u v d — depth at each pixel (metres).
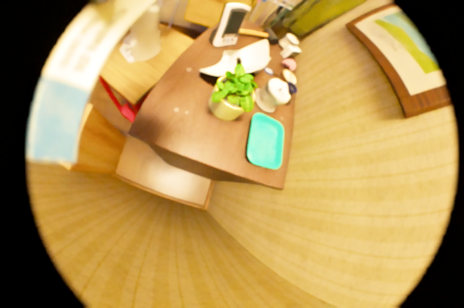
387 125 0.141
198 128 0.272
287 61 0.411
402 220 0.076
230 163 0.294
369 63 0.174
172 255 0.214
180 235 0.339
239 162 0.304
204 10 0.599
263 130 0.342
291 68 0.420
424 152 0.061
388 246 0.079
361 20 0.144
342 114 0.251
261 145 0.333
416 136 0.079
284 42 0.449
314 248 0.202
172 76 0.256
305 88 0.408
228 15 0.217
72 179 0.195
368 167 0.168
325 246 0.184
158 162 0.892
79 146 0.272
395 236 0.076
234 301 0.125
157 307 0.063
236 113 0.265
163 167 0.905
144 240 0.216
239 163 0.303
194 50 0.289
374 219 0.126
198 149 0.267
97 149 0.430
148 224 0.310
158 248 0.215
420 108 0.058
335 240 0.173
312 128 0.333
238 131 0.314
